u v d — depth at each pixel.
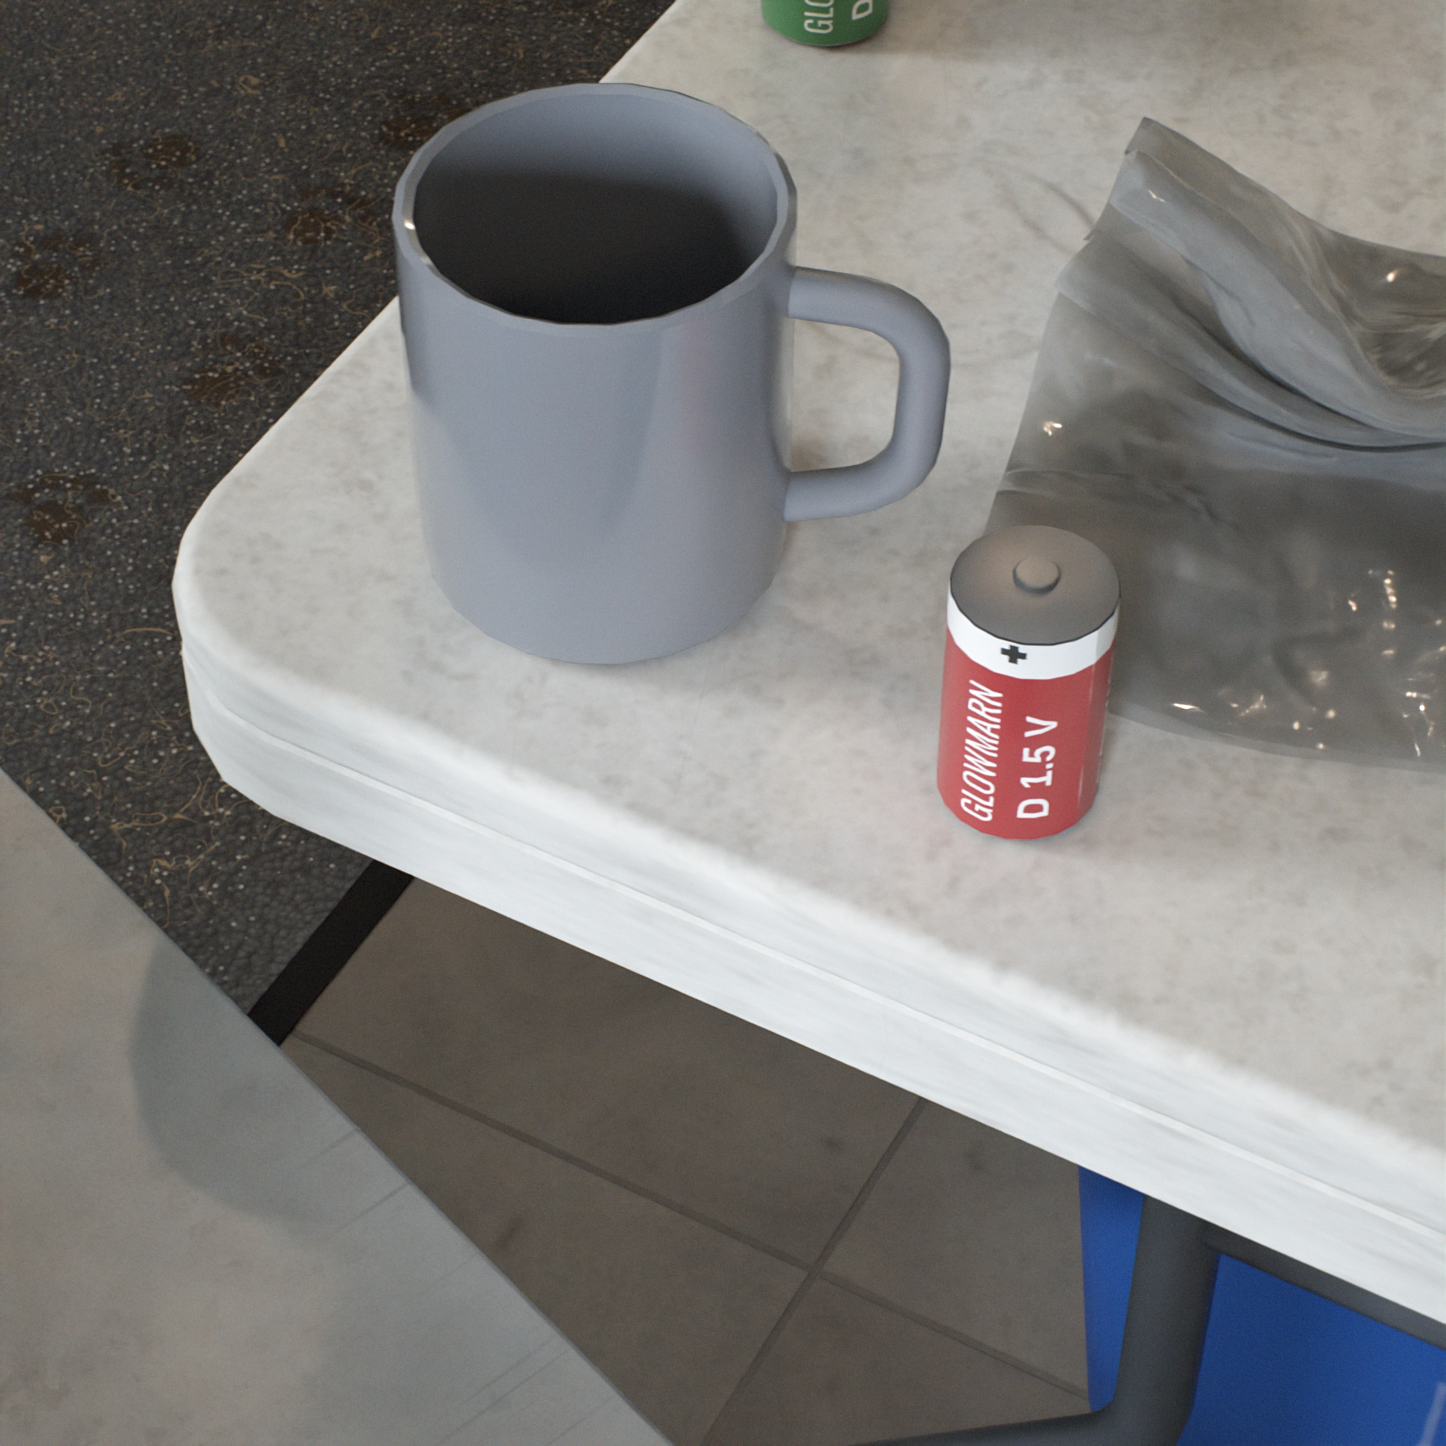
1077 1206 1.556
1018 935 0.699
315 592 0.766
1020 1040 0.697
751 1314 1.518
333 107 2.098
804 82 0.892
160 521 1.852
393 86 2.112
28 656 1.784
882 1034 0.719
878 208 0.857
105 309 1.971
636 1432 0.712
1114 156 0.871
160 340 1.952
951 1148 1.578
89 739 1.743
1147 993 0.688
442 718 0.740
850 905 0.705
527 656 0.752
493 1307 0.732
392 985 1.644
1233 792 0.725
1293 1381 1.355
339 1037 1.623
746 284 0.688
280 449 0.798
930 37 0.905
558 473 0.705
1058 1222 1.550
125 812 1.711
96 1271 0.739
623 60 0.901
